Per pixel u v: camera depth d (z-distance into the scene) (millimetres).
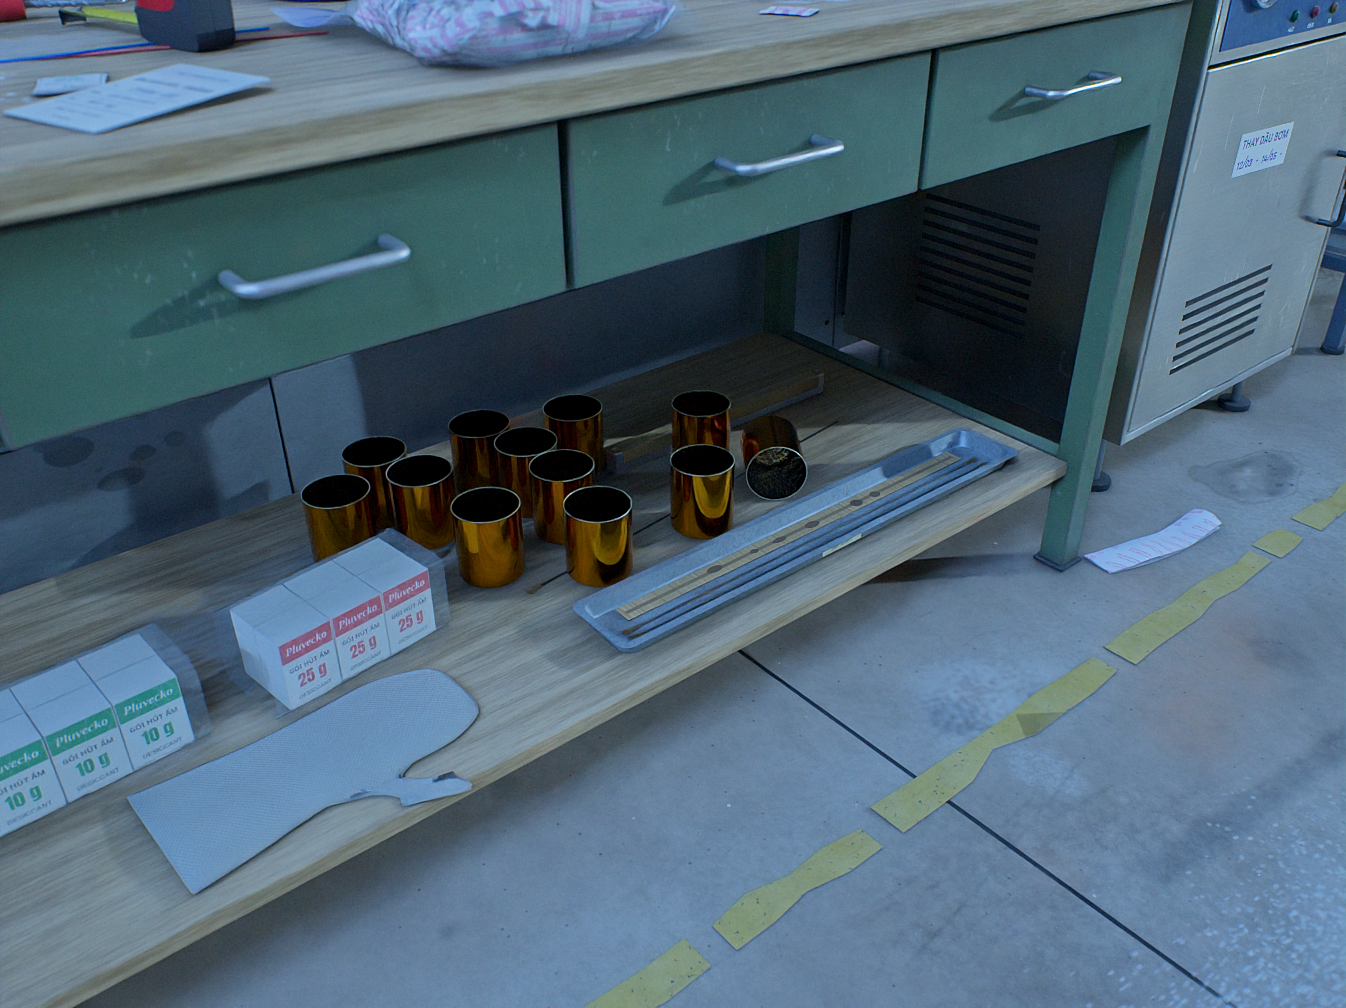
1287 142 1722
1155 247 1626
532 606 1342
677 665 1250
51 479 1399
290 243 756
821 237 2085
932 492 1509
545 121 815
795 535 1458
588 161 877
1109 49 1240
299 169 741
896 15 1010
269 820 1052
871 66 1025
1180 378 1816
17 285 664
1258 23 1532
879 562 1414
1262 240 1803
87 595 1367
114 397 724
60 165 634
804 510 1495
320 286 781
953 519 1495
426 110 755
